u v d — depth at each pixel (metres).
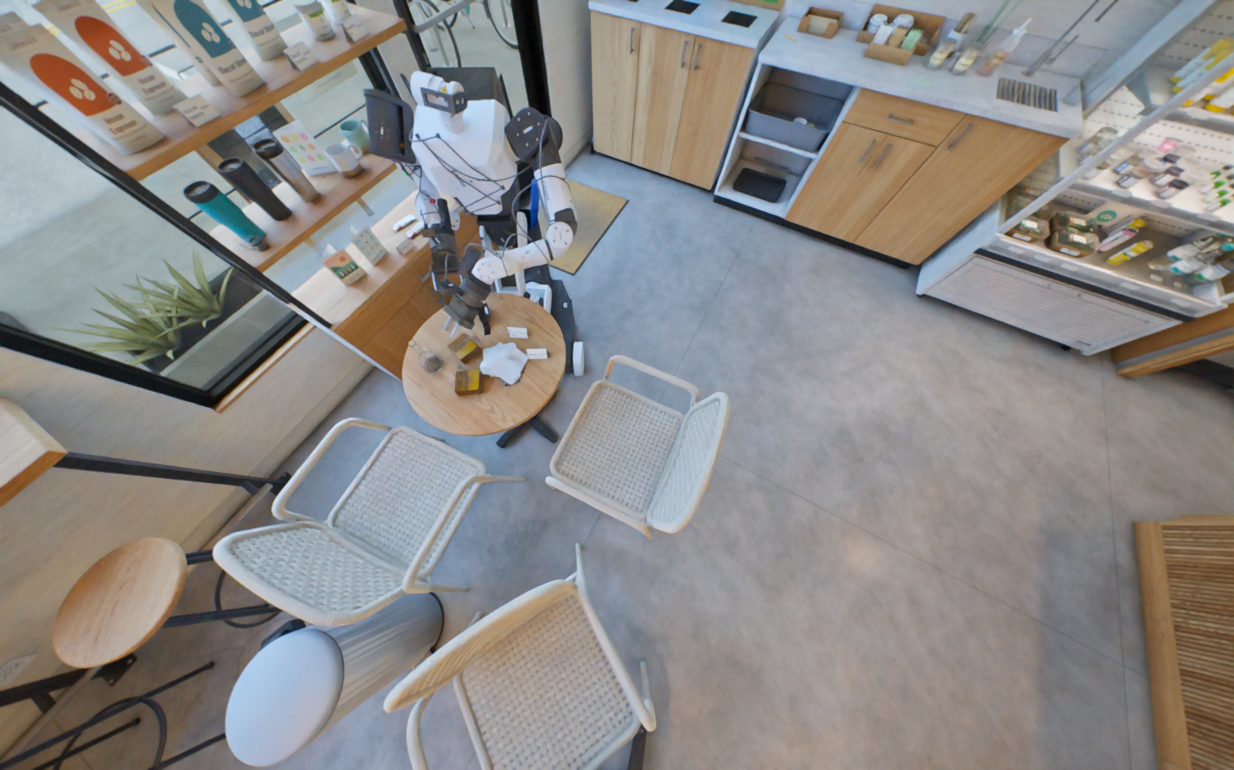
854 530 1.603
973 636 1.426
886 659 1.395
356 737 1.302
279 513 1.059
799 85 2.125
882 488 1.684
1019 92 1.559
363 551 1.142
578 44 2.270
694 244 2.404
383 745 1.292
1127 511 1.632
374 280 1.443
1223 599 1.293
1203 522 1.421
